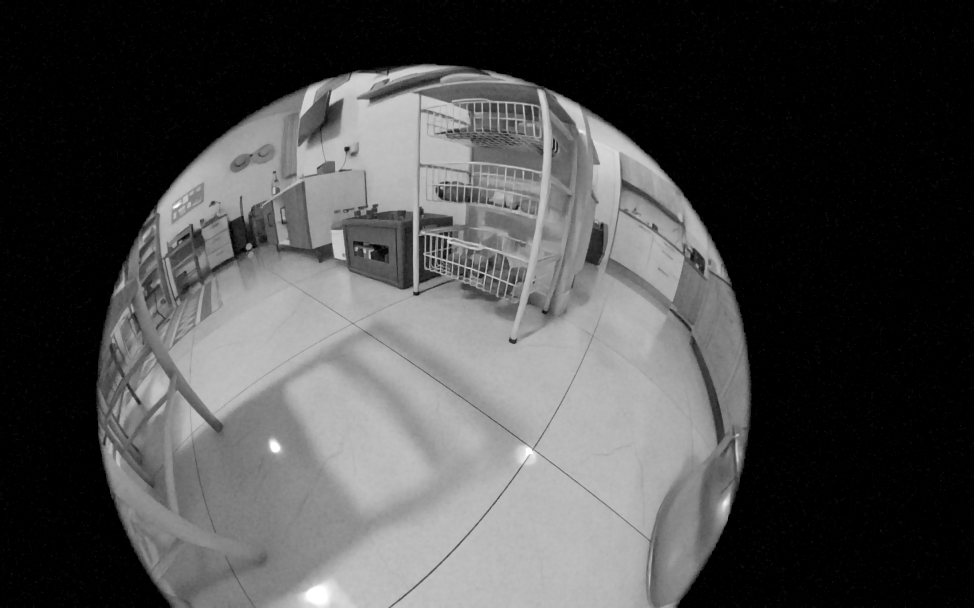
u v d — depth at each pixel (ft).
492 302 2.617
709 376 1.833
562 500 1.147
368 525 1.085
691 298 3.344
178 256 4.258
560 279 2.229
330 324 2.265
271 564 0.856
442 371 1.819
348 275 3.188
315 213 2.953
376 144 2.317
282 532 0.998
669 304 4.598
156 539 0.515
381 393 1.666
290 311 2.519
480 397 1.656
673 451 1.240
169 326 3.044
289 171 5.872
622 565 0.768
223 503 1.027
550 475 1.259
